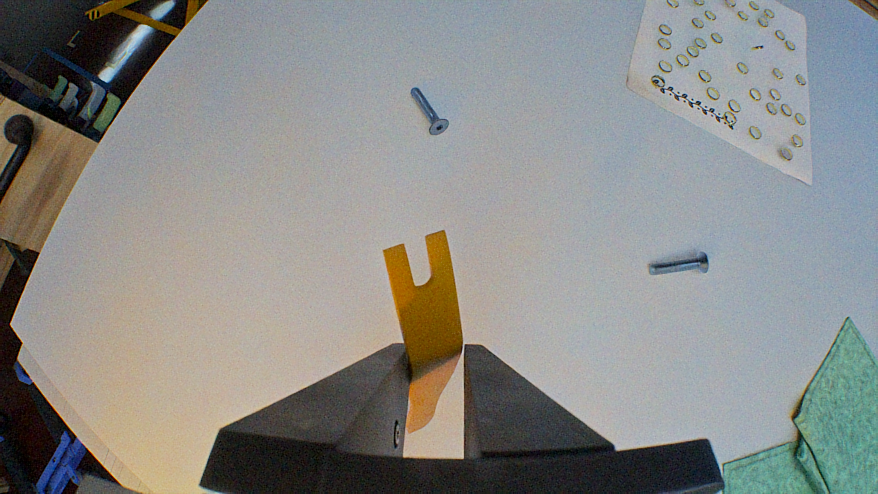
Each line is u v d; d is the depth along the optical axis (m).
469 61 0.456
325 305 0.388
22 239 0.596
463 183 0.414
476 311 0.379
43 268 0.419
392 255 0.112
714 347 0.355
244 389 0.368
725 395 0.341
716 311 0.364
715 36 0.456
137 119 0.471
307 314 0.386
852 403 0.314
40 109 0.576
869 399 0.307
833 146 0.408
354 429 0.059
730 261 0.377
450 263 0.121
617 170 0.410
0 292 1.279
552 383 0.358
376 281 0.392
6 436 1.093
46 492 0.936
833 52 0.455
